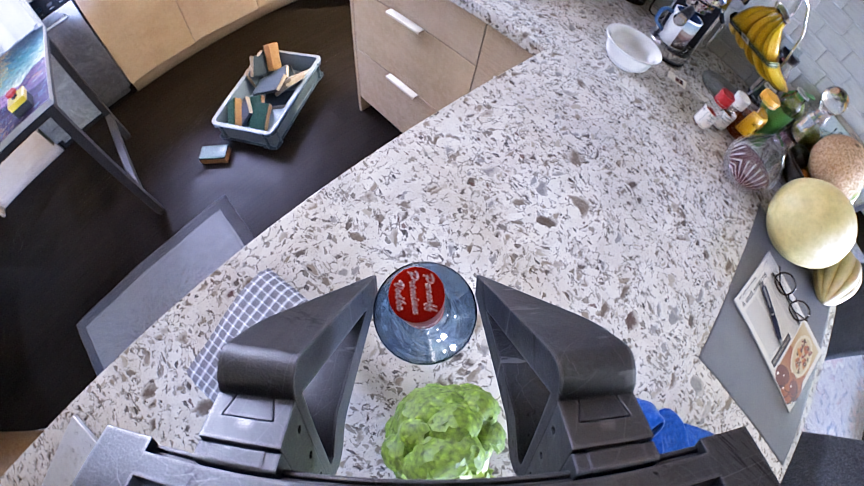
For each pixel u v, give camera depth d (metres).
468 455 0.281
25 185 1.395
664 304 0.497
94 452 0.052
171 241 1.382
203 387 0.350
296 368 0.070
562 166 0.568
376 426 0.409
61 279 1.257
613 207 0.550
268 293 0.388
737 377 0.460
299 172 1.554
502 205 0.530
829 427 1.275
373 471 0.389
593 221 0.536
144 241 1.373
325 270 0.473
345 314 0.104
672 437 0.416
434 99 1.187
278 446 0.060
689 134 0.644
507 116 0.596
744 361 0.471
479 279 0.139
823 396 1.347
